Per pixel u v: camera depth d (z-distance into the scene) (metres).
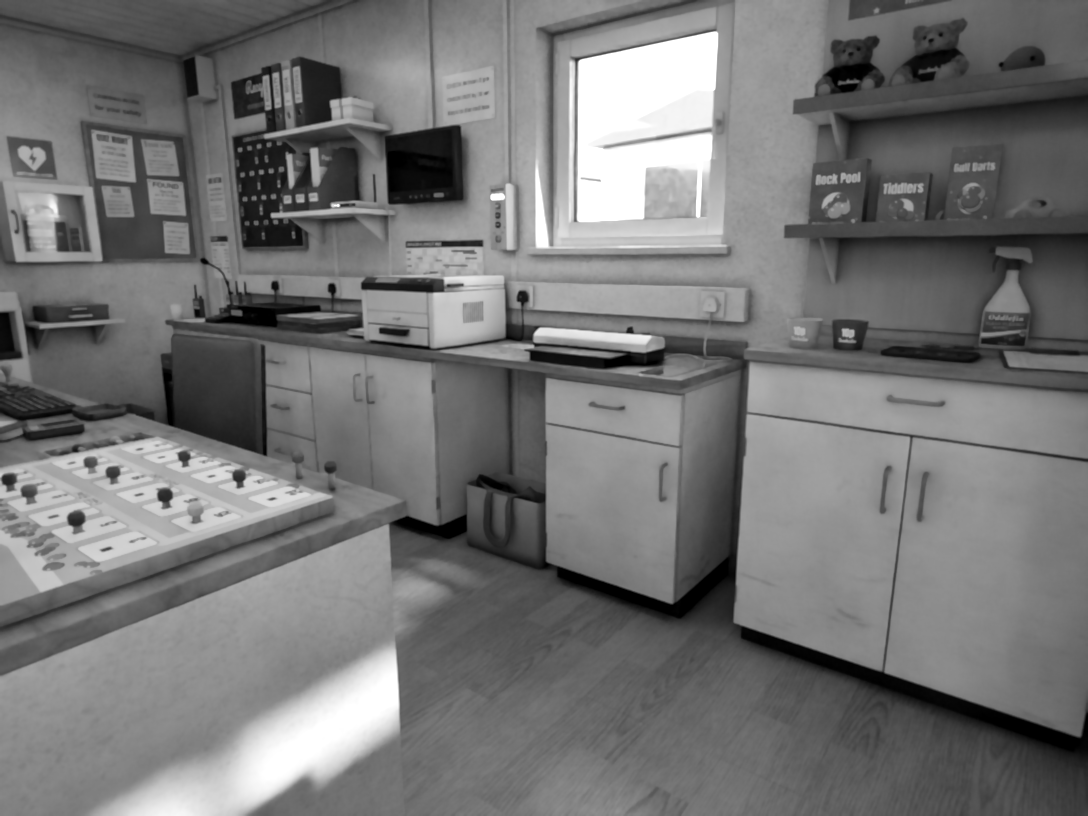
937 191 1.889
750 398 1.859
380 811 1.206
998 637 1.594
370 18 3.120
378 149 3.214
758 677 1.885
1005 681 1.601
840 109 1.815
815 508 1.803
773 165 2.156
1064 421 1.446
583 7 2.461
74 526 0.946
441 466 2.708
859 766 1.557
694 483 2.128
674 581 2.107
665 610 2.216
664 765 1.561
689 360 2.293
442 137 2.861
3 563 0.859
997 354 1.721
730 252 2.289
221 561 0.925
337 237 3.542
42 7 3.323
